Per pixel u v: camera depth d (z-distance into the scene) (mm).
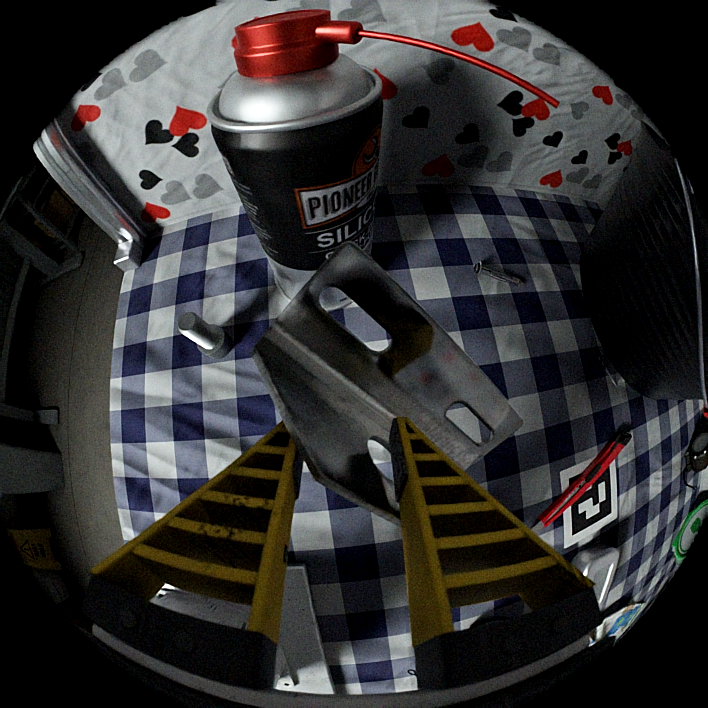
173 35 83
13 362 1076
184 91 154
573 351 274
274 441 86
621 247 194
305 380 100
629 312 204
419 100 207
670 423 248
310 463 74
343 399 110
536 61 131
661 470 234
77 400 1100
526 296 289
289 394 87
